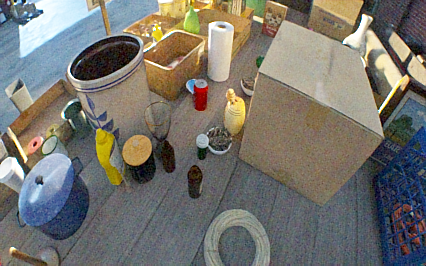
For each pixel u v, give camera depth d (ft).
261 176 1.999
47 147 1.990
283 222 1.665
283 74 1.416
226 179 2.000
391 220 1.446
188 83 2.901
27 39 13.182
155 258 1.519
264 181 1.959
